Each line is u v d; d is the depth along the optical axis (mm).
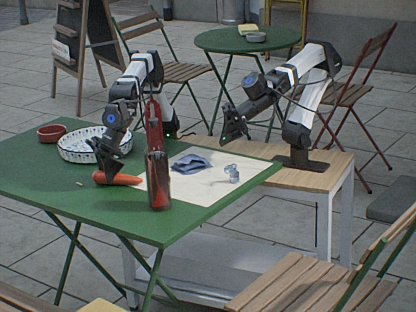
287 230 3324
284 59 6257
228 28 4157
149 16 4384
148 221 1907
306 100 2329
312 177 2302
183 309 2523
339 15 5849
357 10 5746
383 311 2675
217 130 4646
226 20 7738
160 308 2782
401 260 3012
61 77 6103
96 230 3424
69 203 2038
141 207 1989
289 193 2275
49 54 6948
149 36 7442
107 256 3186
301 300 1956
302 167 2359
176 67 4357
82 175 2224
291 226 3358
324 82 2341
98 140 2078
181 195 2046
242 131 2188
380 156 4095
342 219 2552
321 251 2300
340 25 5868
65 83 5914
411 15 5487
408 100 5030
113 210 1981
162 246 1797
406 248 3104
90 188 2128
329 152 2493
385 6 5590
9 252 3262
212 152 2343
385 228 3287
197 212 1942
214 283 2618
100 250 3240
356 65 3403
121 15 8676
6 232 3450
